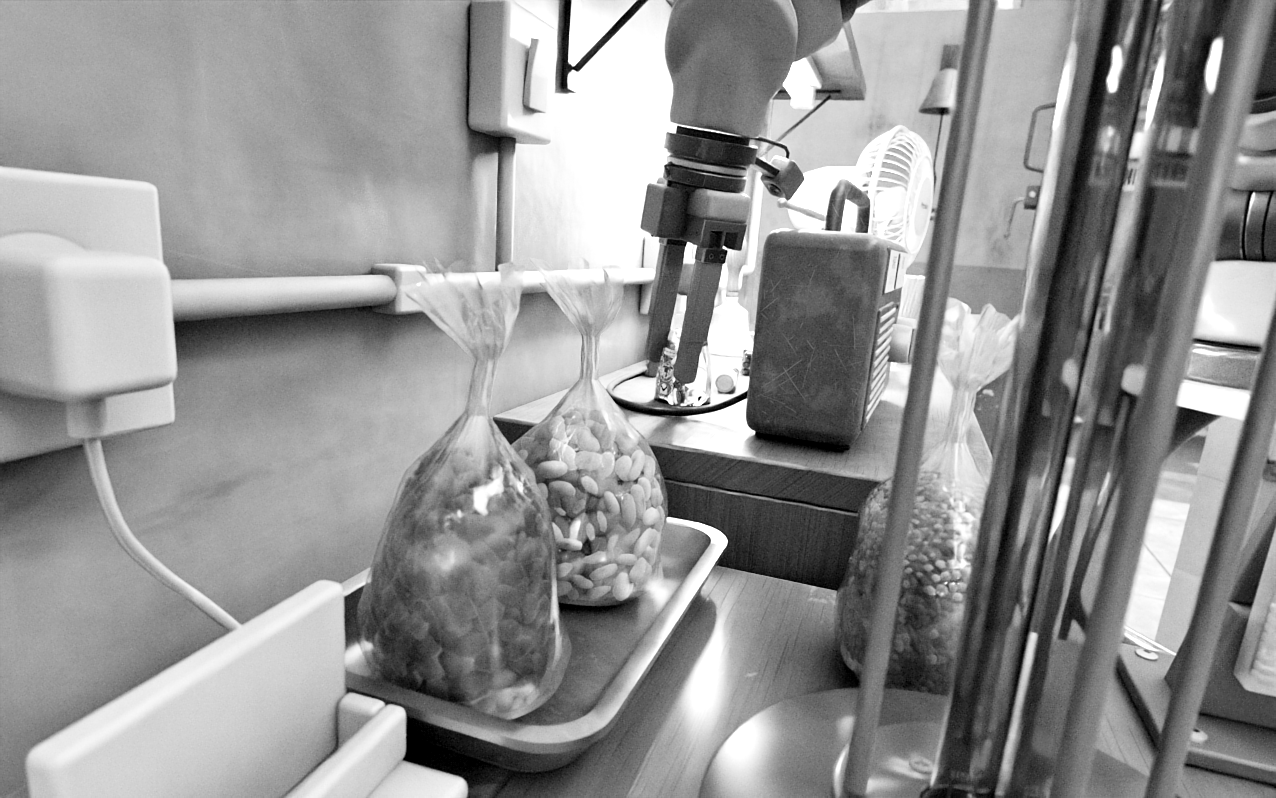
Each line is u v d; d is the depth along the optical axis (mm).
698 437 527
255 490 354
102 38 261
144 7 273
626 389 679
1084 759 155
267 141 332
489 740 252
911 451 186
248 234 329
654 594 410
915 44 2617
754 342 516
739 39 502
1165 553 3161
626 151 728
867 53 2673
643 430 535
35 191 218
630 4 685
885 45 2649
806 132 2795
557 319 637
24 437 225
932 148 2664
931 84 2625
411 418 462
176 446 311
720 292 1038
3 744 264
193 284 291
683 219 558
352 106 377
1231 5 127
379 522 447
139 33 272
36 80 243
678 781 274
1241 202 798
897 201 1068
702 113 521
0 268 201
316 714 242
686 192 550
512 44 455
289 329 359
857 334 486
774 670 352
